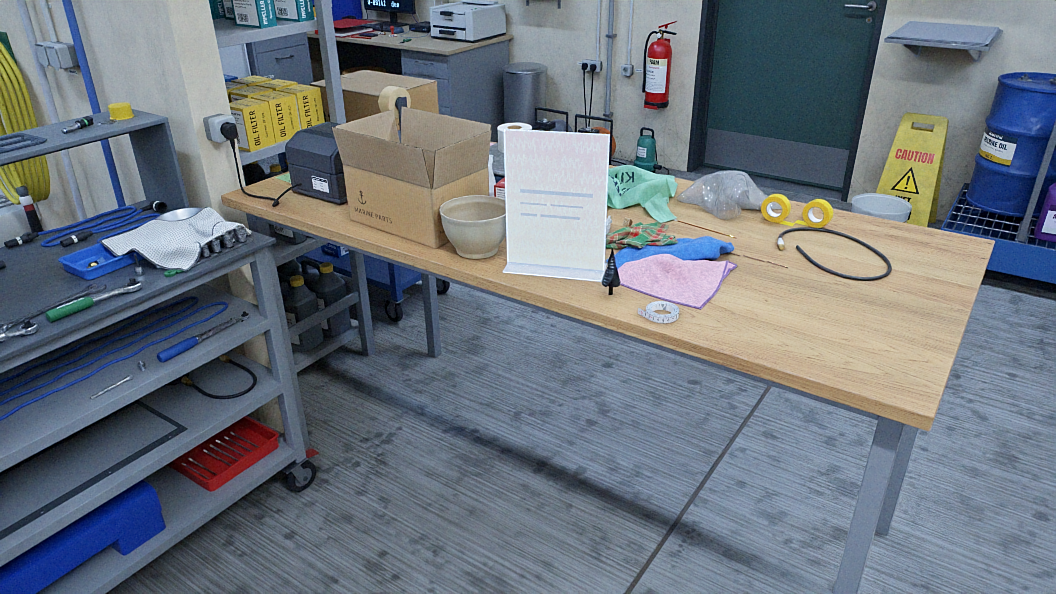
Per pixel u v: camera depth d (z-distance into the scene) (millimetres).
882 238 1780
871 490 1347
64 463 1842
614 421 2631
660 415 2658
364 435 2582
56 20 2212
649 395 2762
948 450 2475
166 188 2108
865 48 4152
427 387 2825
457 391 2800
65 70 2300
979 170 3647
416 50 4864
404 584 2028
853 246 1744
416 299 3429
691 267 1601
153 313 2061
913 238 1778
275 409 2538
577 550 2124
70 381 1780
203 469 2167
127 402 1745
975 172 3686
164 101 2060
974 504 2260
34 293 1700
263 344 2422
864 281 1591
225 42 2187
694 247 1661
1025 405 2681
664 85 4604
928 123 3756
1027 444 2496
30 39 2269
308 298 2762
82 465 1834
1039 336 3083
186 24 1936
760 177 4771
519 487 2349
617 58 4855
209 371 2185
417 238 1784
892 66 3980
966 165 3969
